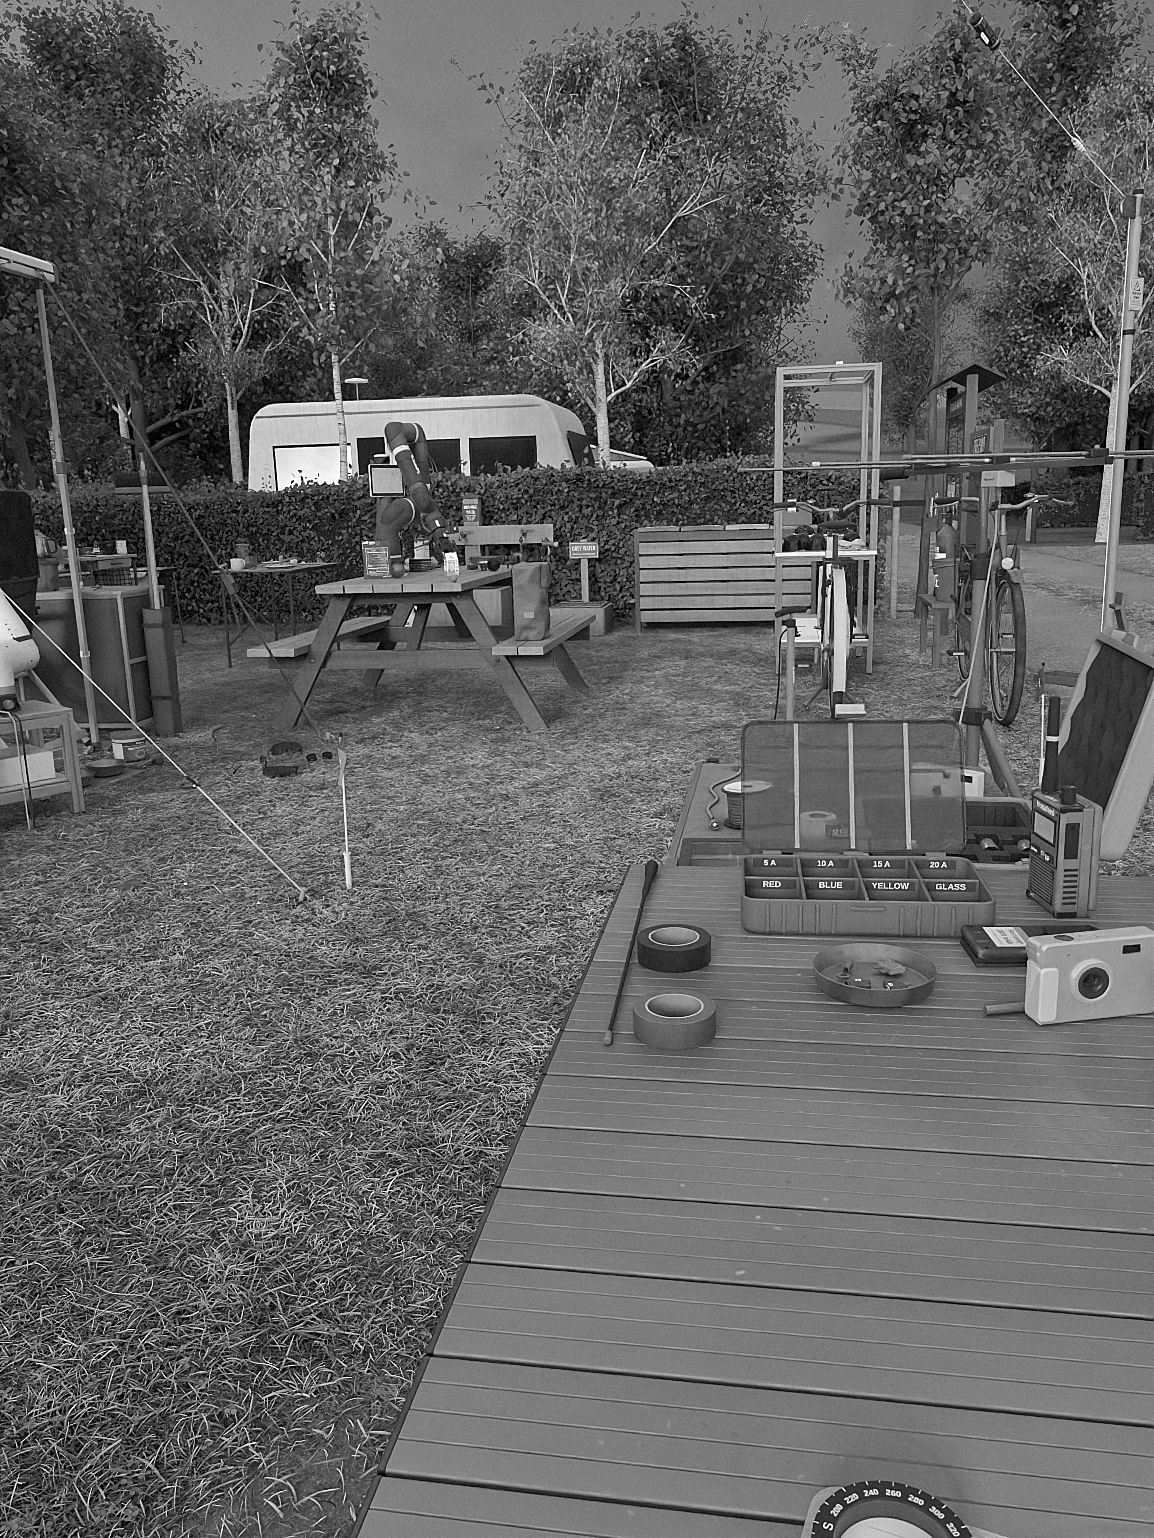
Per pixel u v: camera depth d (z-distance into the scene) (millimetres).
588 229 19433
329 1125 2100
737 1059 773
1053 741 1020
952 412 8343
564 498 10202
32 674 5505
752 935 992
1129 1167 637
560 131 19910
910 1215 602
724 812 1840
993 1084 731
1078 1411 470
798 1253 573
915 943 963
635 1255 575
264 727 5949
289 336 38972
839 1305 535
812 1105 712
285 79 10038
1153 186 21337
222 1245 1765
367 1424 1410
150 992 2704
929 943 966
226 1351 1527
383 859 3686
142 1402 1456
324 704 6581
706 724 5649
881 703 6180
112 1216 1847
